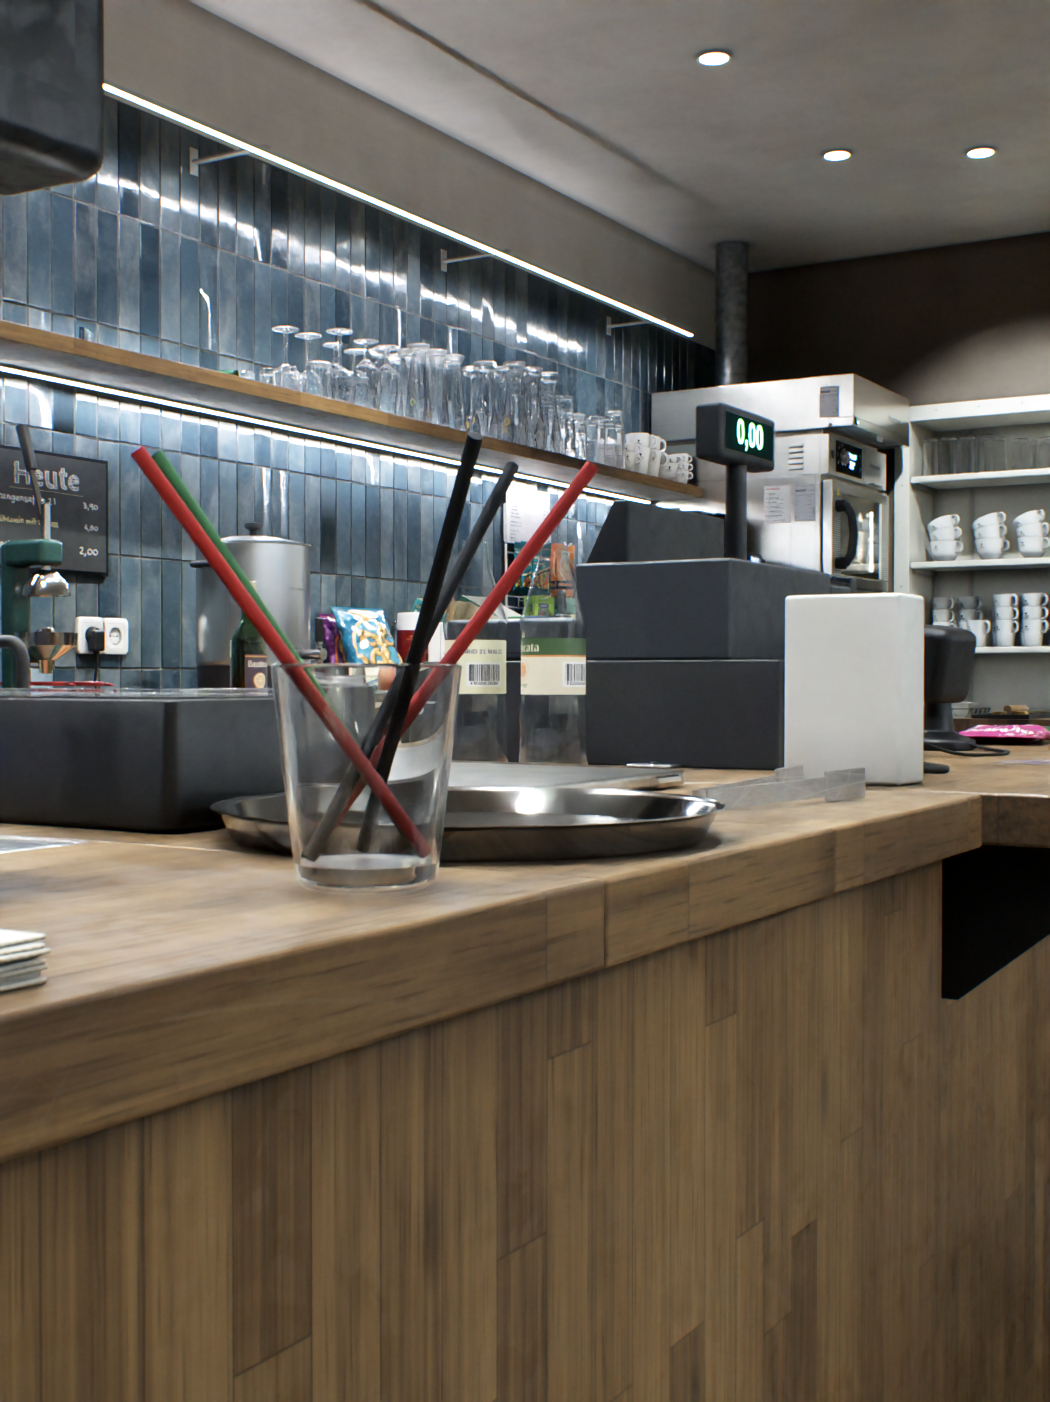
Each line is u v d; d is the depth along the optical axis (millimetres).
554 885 683
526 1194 711
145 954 512
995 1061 1640
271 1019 516
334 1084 593
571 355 5413
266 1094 560
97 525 3577
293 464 4176
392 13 3897
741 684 1553
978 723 3529
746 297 5955
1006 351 5880
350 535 4391
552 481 5198
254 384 3663
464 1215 669
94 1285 492
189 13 3828
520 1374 709
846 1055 1060
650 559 1701
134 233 3683
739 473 1655
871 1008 1101
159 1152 516
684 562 1610
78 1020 445
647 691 1605
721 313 5949
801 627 1347
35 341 3116
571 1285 747
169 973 479
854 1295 1078
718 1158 887
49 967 489
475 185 4897
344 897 645
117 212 3641
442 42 4075
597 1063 766
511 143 4844
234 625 3470
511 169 5073
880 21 3942
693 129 4719
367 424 4077
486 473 4969
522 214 5133
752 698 1548
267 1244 562
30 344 3106
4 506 3354
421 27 3981
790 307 6304
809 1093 1003
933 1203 1228
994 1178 1642
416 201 4633
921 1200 1202
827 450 5494
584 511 5501
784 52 4138
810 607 1342
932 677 1957
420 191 4650
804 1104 996
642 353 5857
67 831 921
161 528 3770
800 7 3860
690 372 6204
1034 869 1415
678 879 770
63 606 3514
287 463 4160
